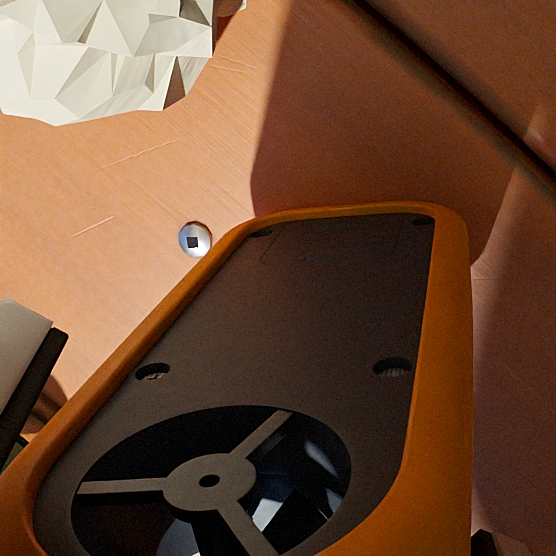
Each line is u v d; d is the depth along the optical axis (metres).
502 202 0.136
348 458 0.067
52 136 0.154
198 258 0.157
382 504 0.055
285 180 0.145
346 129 0.138
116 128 0.150
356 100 0.136
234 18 0.135
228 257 0.127
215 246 0.128
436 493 0.056
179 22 0.105
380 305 0.097
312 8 0.131
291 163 0.144
